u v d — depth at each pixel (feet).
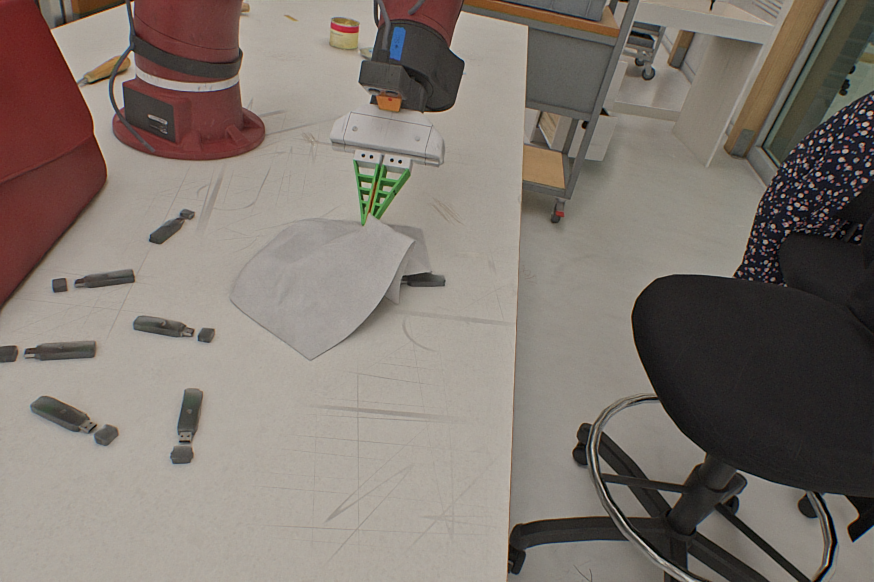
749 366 3.047
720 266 8.125
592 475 3.672
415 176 2.995
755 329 3.328
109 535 1.329
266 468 1.532
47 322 1.798
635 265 7.754
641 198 9.446
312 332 1.958
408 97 2.151
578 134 9.447
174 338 1.836
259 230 2.380
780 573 4.495
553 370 5.865
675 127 12.191
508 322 2.186
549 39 7.058
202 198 2.494
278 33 4.496
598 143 9.556
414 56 2.137
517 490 4.678
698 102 11.470
